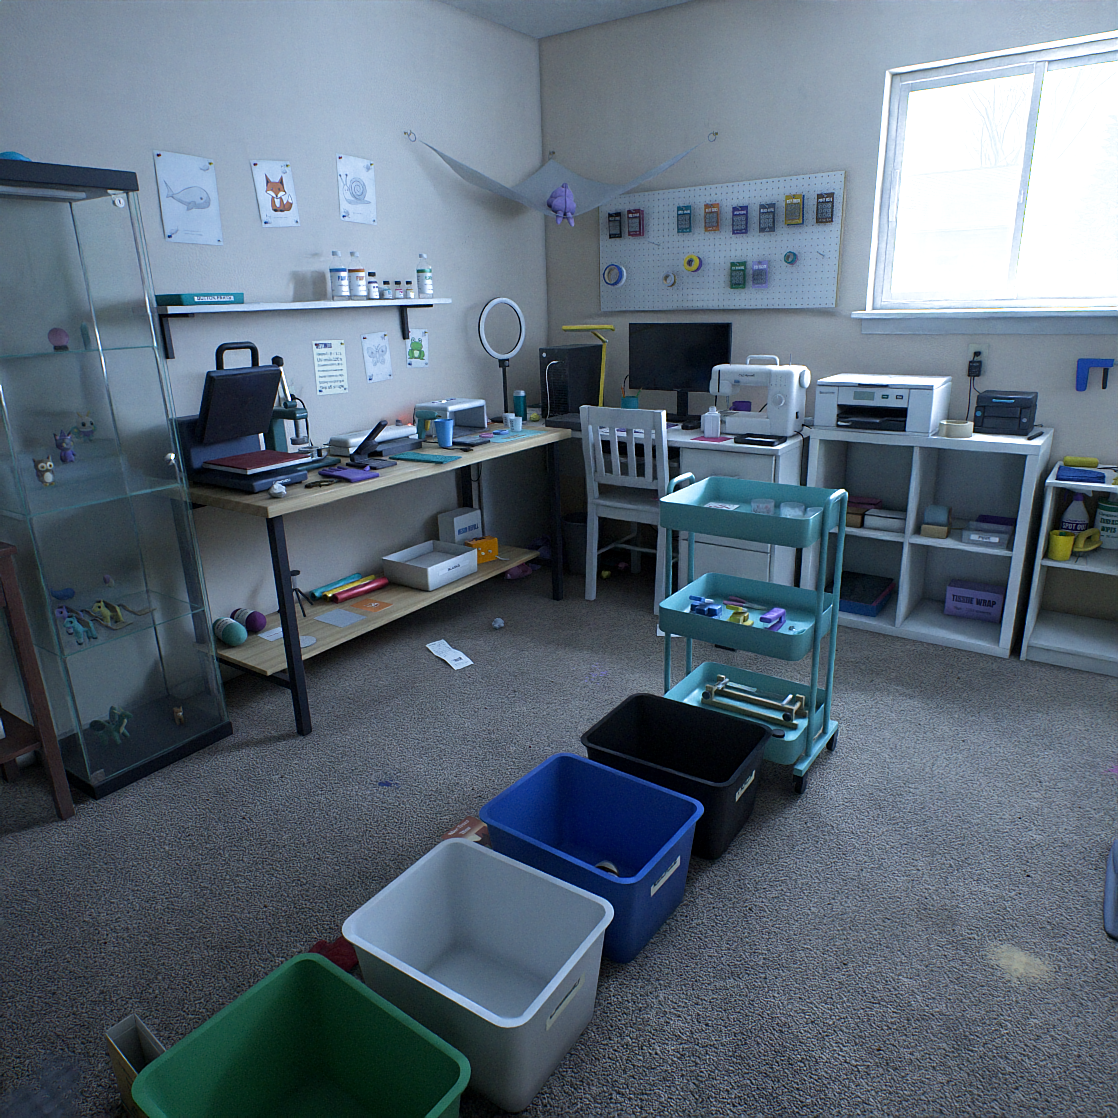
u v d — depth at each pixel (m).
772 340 3.548
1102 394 2.916
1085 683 2.755
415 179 3.328
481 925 1.685
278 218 2.848
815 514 1.979
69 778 2.332
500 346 3.921
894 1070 1.417
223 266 2.712
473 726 2.594
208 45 2.558
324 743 2.520
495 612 3.525
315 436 3.122
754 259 3.475
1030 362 3.016
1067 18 2.694
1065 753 2.351
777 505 2.323
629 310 3.907
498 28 3.579
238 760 2.439
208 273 2.673
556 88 3.815
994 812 2.099
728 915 1.780
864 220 3.210
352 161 3.061
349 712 2.705
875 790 2.205
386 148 3.184
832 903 1.805
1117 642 2.881
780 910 1.790
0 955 1.728
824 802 2.160
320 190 2.970
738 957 1.667
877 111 3.083
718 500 2.424
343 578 3.275
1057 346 2.955
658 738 2.265
